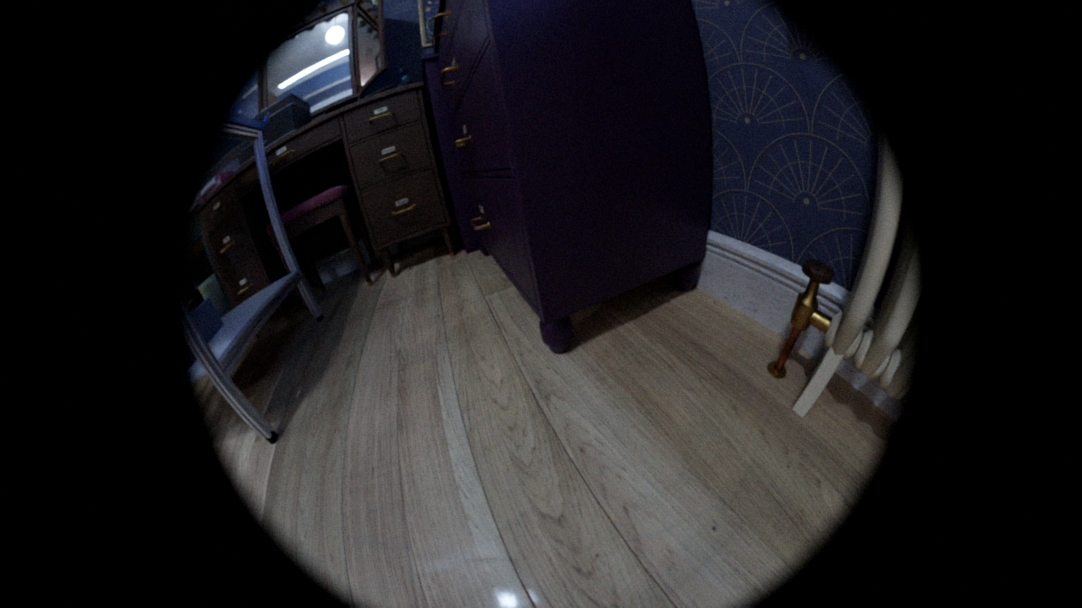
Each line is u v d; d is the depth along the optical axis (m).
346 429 0.351
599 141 0.319
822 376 0.220
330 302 0.892
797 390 0.286
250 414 0.245
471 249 1.054
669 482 0.245
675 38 0.273
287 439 0.305
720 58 0.288
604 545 0.194
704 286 0.575
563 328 0.443
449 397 0.419
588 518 0.227
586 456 0.302
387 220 0.862
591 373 0.429
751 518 0.165
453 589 0.148
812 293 0.244
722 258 0.499
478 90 0.320
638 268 0.454
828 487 0.136
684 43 0.283
